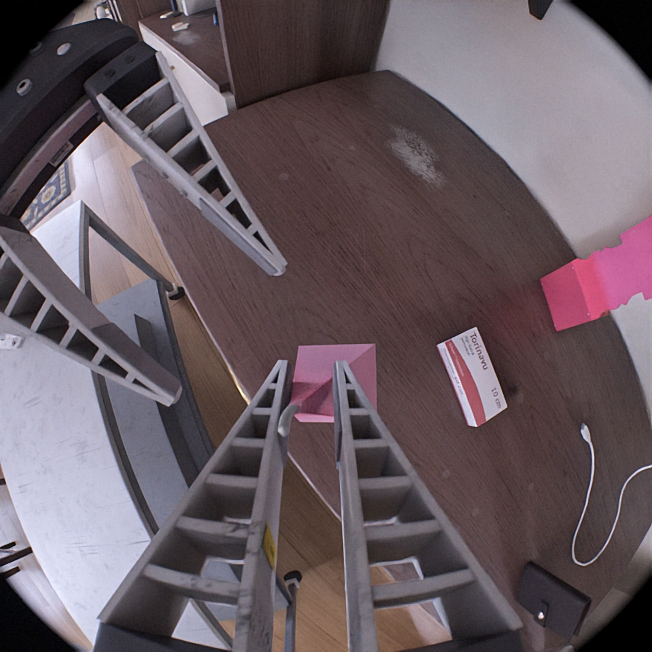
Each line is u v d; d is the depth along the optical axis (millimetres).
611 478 266
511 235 334
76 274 391
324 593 825
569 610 132
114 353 75
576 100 203
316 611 799
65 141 65
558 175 308
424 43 322
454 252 316
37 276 60
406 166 342
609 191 244
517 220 342
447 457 263
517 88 266
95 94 54
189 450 726
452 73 334
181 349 1002
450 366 272
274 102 358
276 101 358
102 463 329
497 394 262
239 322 278
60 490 303
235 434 72
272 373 101
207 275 286
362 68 434
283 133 340
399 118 368
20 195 61
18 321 58
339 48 363
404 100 384
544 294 318
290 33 293
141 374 80
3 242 51
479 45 255
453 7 226
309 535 886
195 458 723
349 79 388
